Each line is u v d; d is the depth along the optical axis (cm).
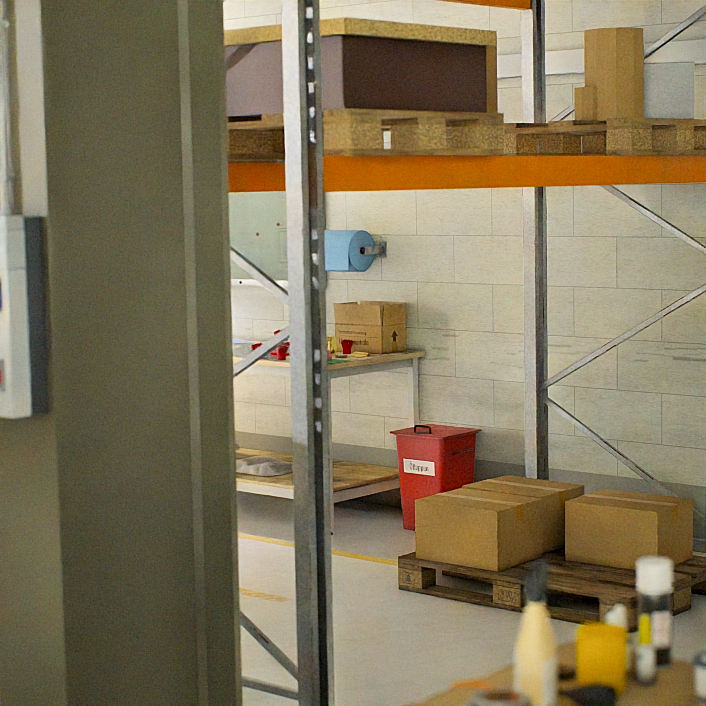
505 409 855.1
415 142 533.4
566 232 820.3
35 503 442.4
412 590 721.1
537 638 275.7
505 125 668.3
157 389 479.1
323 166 507.3
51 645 443.5
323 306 510.0
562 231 821.8
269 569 769.3
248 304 972.0
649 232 789.1
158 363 478.9
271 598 715.4
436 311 879.3
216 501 488.2
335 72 512.9
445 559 712.2
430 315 882.2
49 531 439.5
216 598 492.1
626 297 800.8
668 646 309.1
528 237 775.0
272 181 639.8
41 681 447.9
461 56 555.4
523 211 775.6
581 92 660.0
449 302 872.9
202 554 494.0
